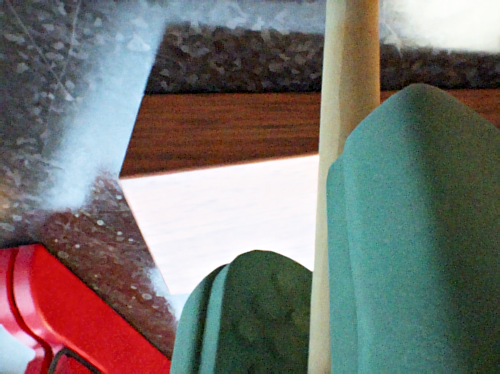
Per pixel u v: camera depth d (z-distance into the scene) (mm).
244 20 153
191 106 169
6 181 212
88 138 192
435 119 54
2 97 182
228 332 65
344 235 53
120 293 262
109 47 164
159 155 160
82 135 191
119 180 158
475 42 151
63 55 168
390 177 51
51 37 164
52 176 207
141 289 257
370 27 83
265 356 66
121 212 219
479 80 160
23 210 224
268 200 167
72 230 230
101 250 238
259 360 66
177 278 192
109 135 190
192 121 166
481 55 154
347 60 79
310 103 165
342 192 57
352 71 77
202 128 164
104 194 212
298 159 156
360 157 56
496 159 56
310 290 75
